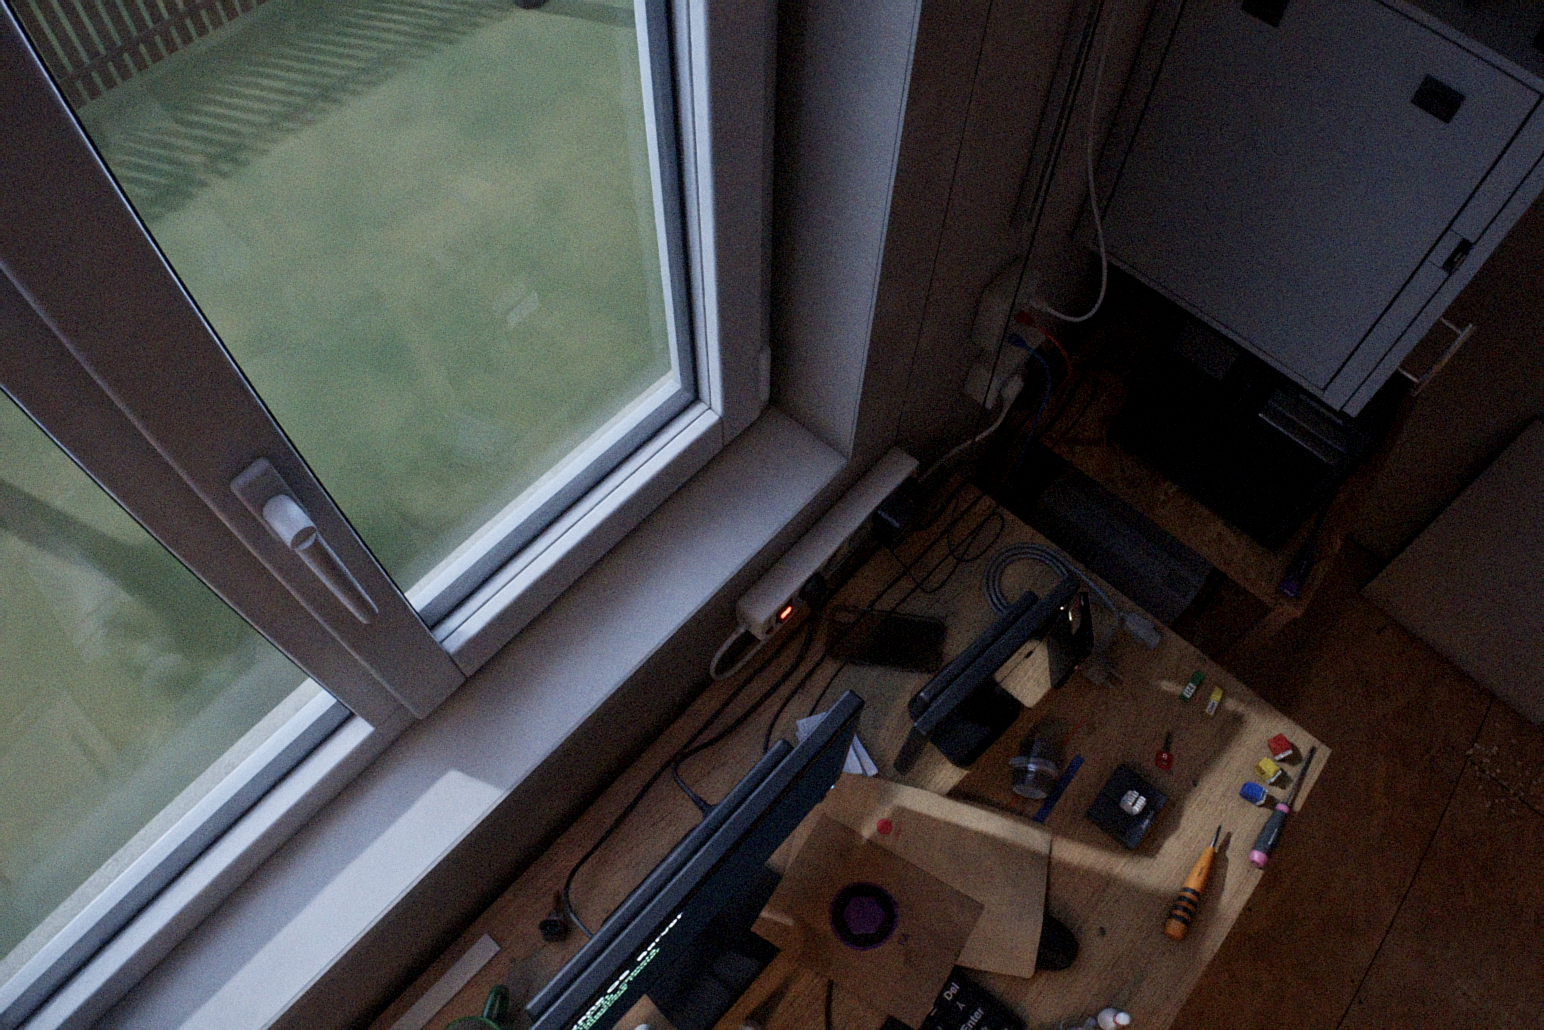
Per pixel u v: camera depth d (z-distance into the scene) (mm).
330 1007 854
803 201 840
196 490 505
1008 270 1120
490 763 907
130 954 739
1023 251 1140
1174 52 984
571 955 997
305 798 833
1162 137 1070
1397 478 1978
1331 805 1858
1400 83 831
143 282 403
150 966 770
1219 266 1138
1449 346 1001
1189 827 1100
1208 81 980
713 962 992
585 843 1062
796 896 1031
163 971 777
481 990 970
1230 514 1497
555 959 993
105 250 377
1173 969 1013
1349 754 1917
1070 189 1138
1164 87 1023
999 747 1145
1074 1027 964
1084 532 1773
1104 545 1756
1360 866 1791
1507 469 1718
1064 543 1842
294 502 549
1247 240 1084
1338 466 1260
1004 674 1082
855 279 867
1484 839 1821
